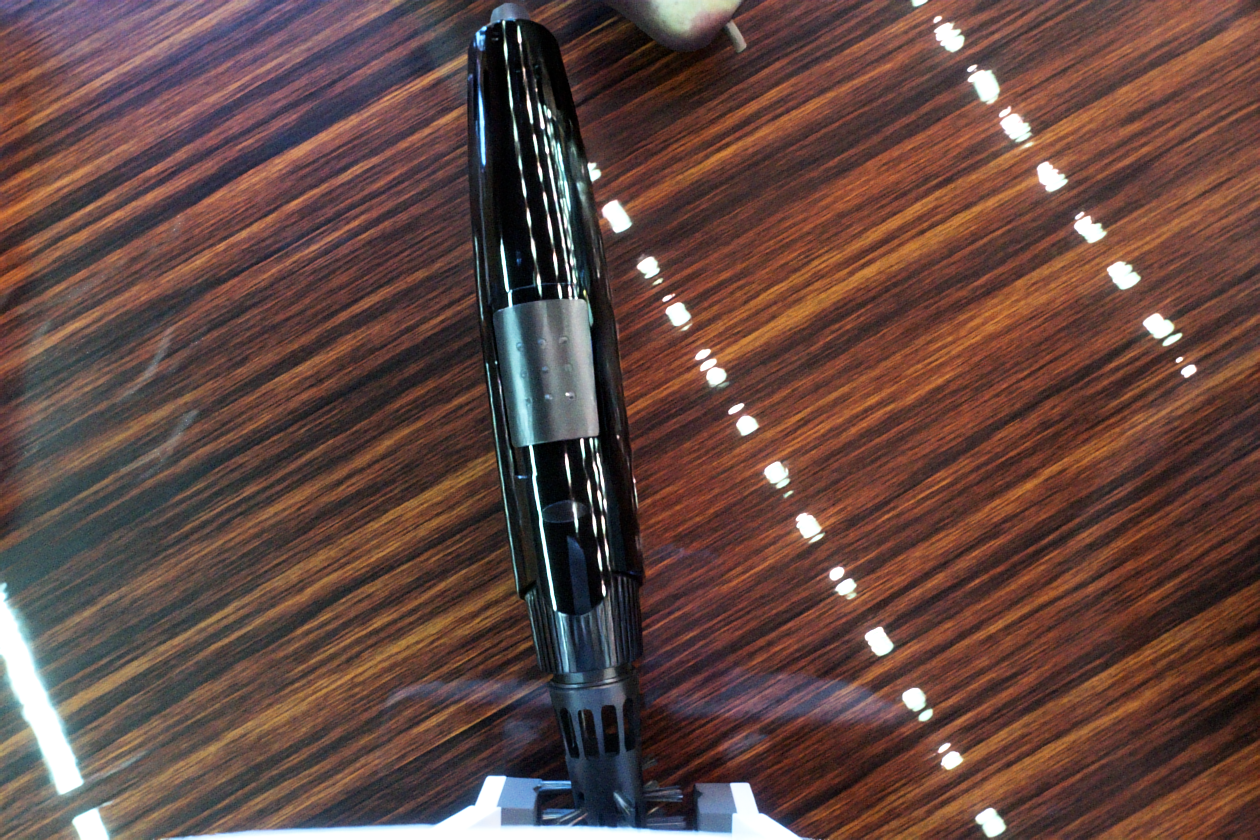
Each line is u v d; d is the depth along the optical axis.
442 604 0.203
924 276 0.208
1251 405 0.198
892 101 0.215
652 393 0.208
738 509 0.202
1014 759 0.190
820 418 0.204
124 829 0.200
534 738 0.197
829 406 0.204
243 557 0.208
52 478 0.214
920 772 0.191
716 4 0.193
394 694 0.201
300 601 0.205
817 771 0.192
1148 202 0.207
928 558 0.198
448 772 0.197
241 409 0.214
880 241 0.210
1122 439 0.199
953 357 0.204
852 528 0.200
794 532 0.201
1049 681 0.192
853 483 0.201
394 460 0.209
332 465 0.210
